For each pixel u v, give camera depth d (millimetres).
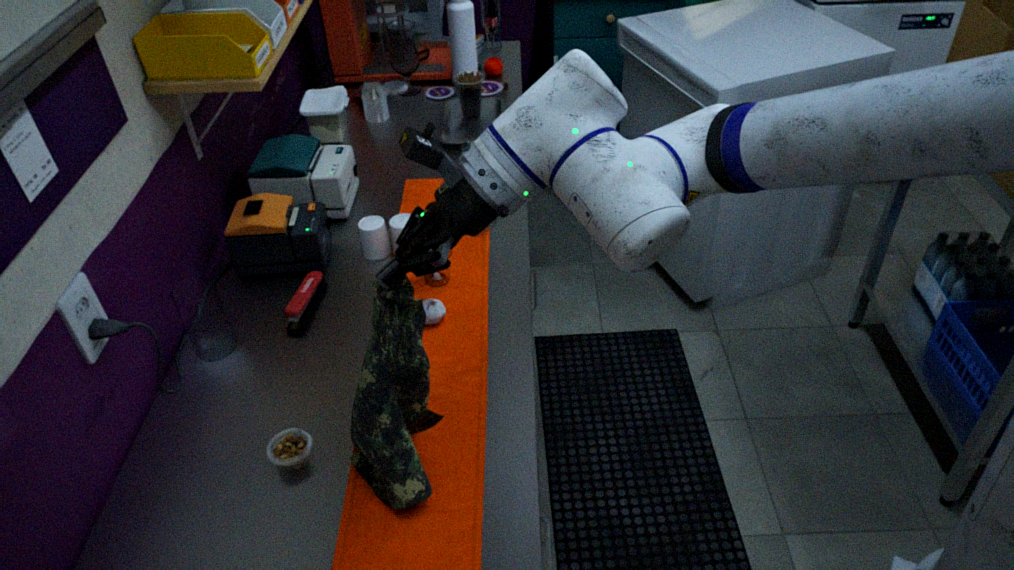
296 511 1081
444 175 877
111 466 1140
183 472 1138
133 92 1244
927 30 2888
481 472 1125
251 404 1241
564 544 2001
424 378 1134
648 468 2184
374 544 1037
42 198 994
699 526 2034
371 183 1766
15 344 936
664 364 2505
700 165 854
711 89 2156
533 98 858
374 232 1496
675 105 2419
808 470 2173
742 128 806
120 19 1211
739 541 1997
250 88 1276
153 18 1295
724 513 2063
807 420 2316
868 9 2830
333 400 1244
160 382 1170
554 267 2929
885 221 2332
